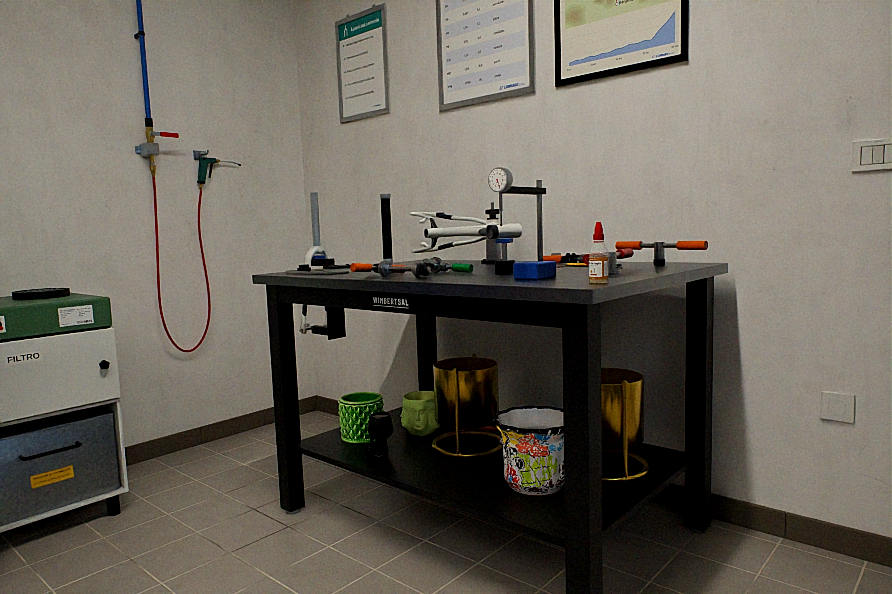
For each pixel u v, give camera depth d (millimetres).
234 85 2922
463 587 1656
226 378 2962
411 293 1617
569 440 1338
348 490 2302
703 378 1831
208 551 1892
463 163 2522
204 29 2801
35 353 1927
